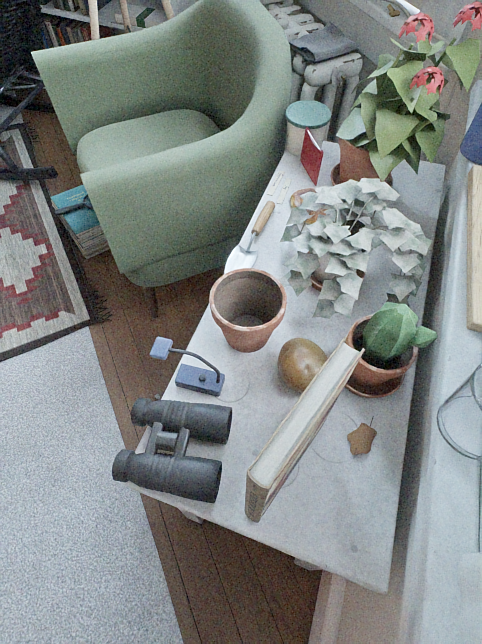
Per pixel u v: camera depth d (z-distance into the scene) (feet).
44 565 3.210
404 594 1.693
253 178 3.320
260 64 3.077
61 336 4.319
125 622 3.019
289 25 3.871
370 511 1.799
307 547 1.722
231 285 2.139
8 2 4.901
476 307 1.654
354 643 2.150
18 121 6.485
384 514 1.793
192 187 3.084
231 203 3.397
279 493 1.835
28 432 3.775
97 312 4.545
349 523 1.772
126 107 4.263
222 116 4.309
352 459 1.919
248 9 3.201
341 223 2.267
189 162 2.934
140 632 2.989
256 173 3.301
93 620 3.027
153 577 3.165
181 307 4.579
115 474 1.762
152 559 3.228
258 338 2.023
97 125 4.293
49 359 4.188
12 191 5.572
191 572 3.198
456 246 1.934
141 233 3.252
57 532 3.331
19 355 4.212
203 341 2.266
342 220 2.285
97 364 4.162
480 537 1.264
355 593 2.378
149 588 3.128
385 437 1.977
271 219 2.806
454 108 3.161
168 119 4.239
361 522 1.775
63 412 3.879
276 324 1.959
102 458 3.647
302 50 3.488
